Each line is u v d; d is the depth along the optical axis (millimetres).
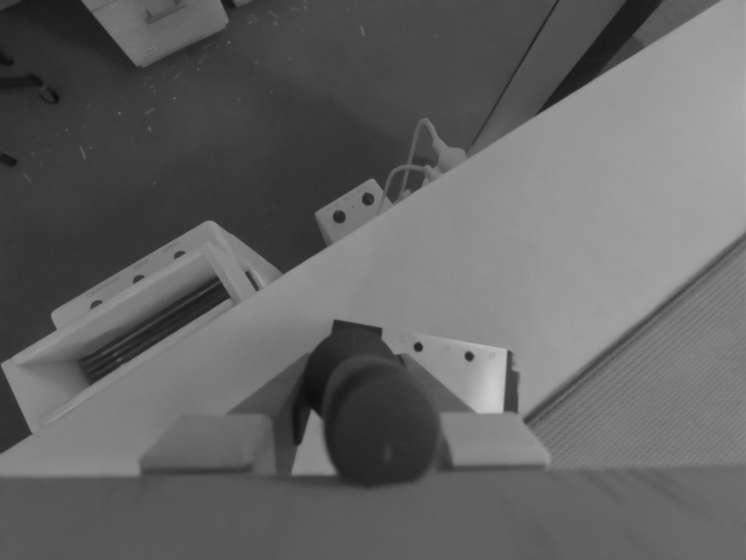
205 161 1003
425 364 108
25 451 116
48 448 117
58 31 1077
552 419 124
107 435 119
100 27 1087
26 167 972
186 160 1001
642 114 159
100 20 853
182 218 962
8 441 819
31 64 1046
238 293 375
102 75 1049
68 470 116
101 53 1066
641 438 123
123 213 957
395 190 1013
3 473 115
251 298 132
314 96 1069
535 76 497
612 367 129
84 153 990
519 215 145
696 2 997
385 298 134
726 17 176
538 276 139
